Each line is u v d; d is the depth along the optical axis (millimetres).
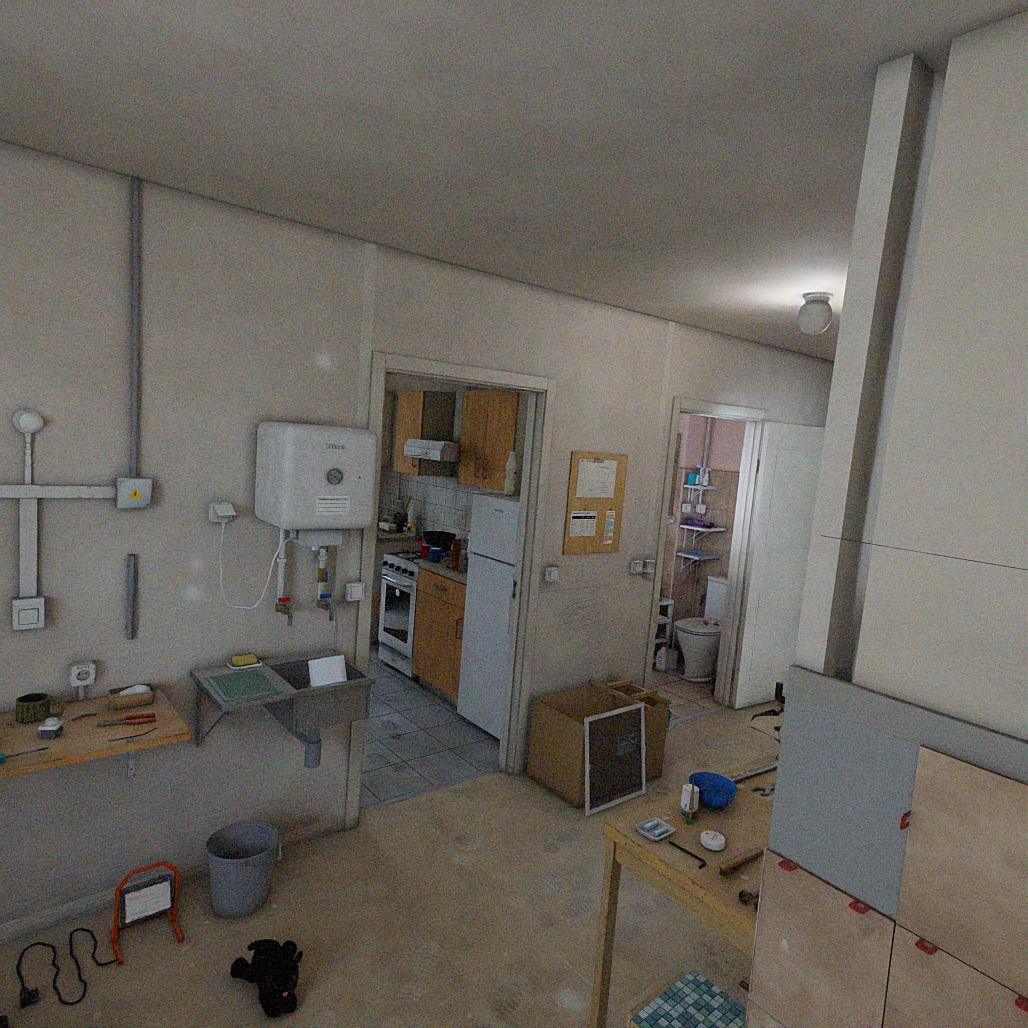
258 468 2639
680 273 2954
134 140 1995
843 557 1395
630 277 3091
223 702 2371
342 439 2546
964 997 1203
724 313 3739
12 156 2130
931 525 1254
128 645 2505
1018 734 1161
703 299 3430
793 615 5234
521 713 3749
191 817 2734
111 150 2092
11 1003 2180
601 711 4116
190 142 1968
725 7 1182
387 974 2372
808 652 1431
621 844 1900
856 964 1339
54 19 1410
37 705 2240
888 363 1396
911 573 1280
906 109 1291
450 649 4559
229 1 1285
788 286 3045
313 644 2947
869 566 1336
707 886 1706
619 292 3415
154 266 2392
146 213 2358
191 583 2607
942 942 1226
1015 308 1158
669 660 5815
